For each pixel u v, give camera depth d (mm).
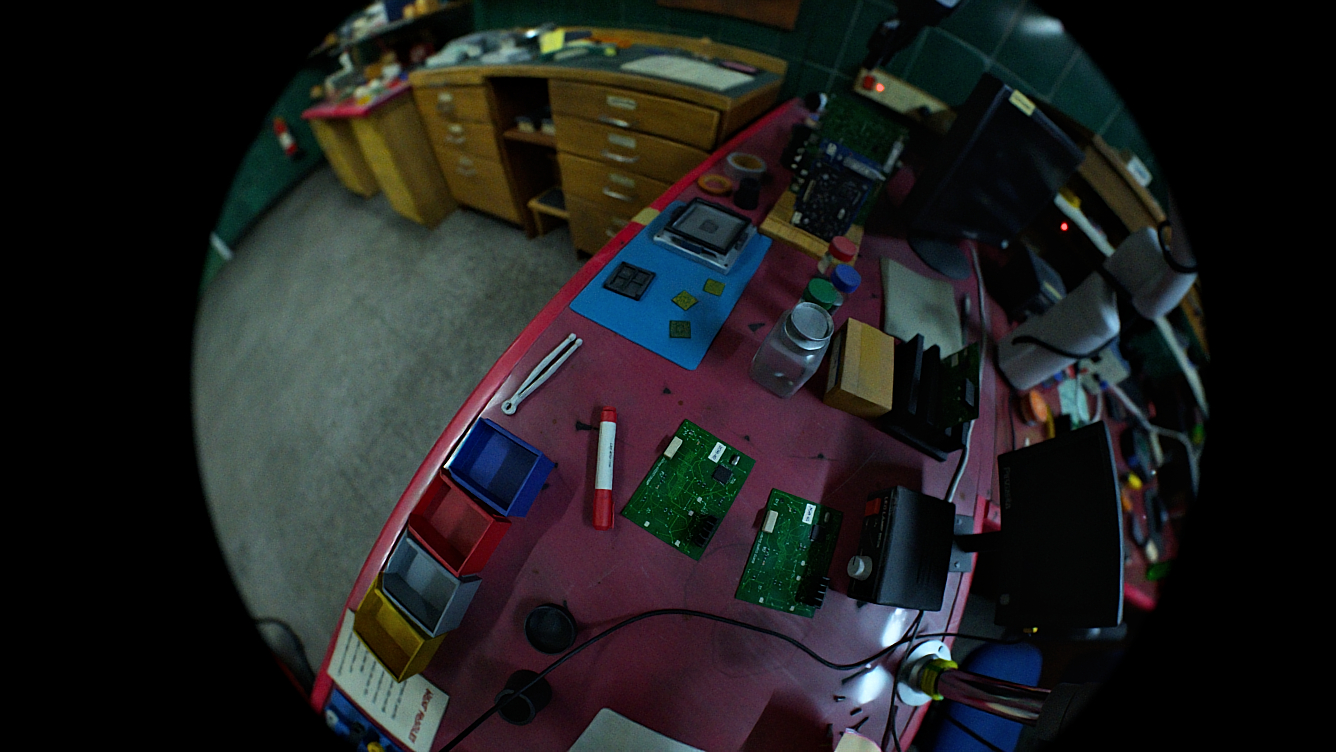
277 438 807
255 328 976
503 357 330
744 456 318
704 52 756
